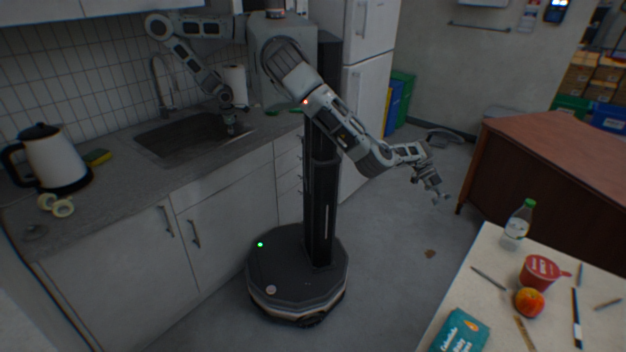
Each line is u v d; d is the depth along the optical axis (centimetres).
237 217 165.2
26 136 104.1
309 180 141.4
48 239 96.7
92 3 104.0
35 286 79.6
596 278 108.0
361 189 265.7
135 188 118.2
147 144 157.8
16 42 116.5
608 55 497.5
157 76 160.8
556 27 252.9
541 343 89.4
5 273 48.6
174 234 136.9
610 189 142.3
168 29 113.6
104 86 144.0
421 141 107.6
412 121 368.1
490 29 274.2
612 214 139.1
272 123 165.5
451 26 299.5
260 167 165.1
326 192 136.8
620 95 385.9
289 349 157.2
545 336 91.0
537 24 259.4
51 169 109.5
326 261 163.3
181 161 133.3
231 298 179.8
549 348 88.2
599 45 639.6
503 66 287.3
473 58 299.7
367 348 158.3
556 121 201.1
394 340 161.8
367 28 182.4
